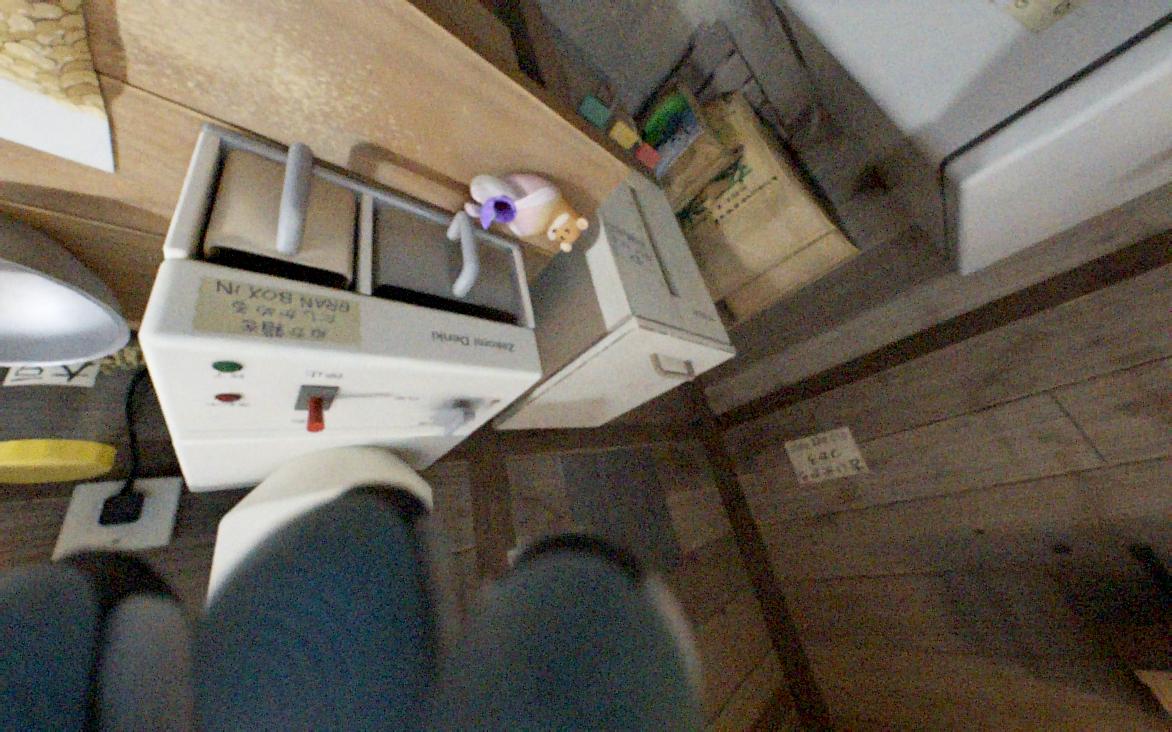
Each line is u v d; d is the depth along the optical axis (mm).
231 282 225
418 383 309
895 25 609
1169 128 515
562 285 580
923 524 947
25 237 274
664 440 1270
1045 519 804
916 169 660
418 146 321
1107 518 746
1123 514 733
